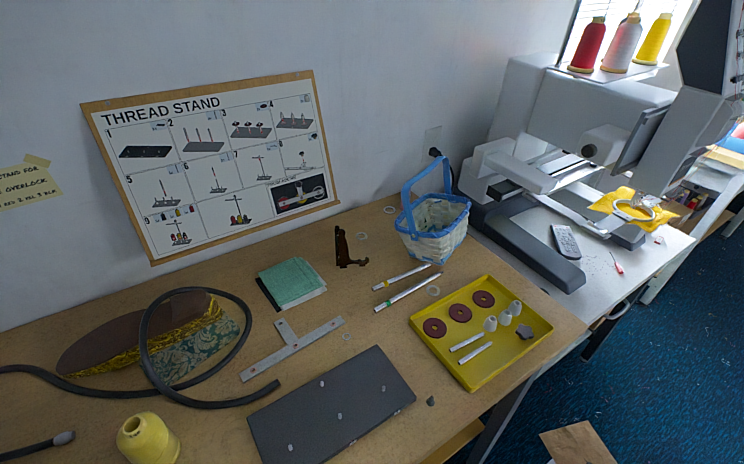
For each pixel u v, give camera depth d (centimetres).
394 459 57.8
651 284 191.1
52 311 78.4
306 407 62.2
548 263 103.8
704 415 153.0
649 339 182.1
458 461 137.3
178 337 69.7
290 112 79.9
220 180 76.0
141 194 69.2
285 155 81.9
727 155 146.4
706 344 180.6
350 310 80.8
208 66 69.3
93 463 56.4
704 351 177.4
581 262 112.2
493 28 103.9
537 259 104.9
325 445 57.6
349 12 78.6
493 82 116.4
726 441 145.2
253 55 72.7
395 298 82.1
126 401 63.9
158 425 52.5
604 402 156.4
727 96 73.6
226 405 62.7
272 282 84.8
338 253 88.9
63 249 72.8
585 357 168.7
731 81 72.6
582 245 118.6
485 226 117.4
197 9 63.6
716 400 158.3
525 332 74.2
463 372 69.4
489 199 118.2
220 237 79.2
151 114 66.6
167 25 62.5
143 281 86.4
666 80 189.5
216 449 58.3
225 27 67.4
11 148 60.0
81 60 58.8
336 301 82.7
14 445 58.1
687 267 224.0
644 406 155.4
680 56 76.2
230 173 76.7
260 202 81.8
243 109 74.6
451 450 117.6
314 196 88.5
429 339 75.0
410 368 70.1
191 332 71.3
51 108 60.0
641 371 168.3
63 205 68.6
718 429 148.7
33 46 54.9
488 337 75.7
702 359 173.9
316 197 88.9
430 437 60.5
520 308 79.2
